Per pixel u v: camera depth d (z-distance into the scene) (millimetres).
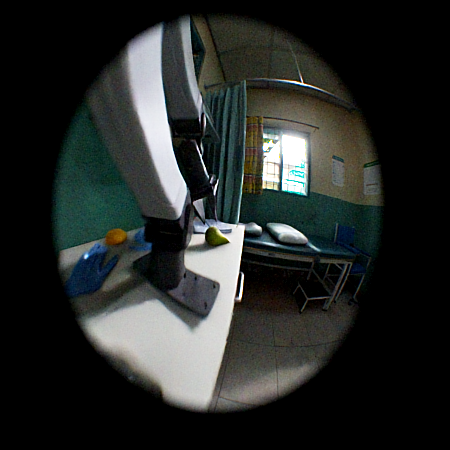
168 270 133
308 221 1110
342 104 544
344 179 810
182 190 133
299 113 961
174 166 110
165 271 131
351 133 612
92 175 161
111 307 71
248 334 582
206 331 90
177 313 106
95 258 122
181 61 63
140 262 170
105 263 133
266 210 1316
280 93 1004
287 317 664
